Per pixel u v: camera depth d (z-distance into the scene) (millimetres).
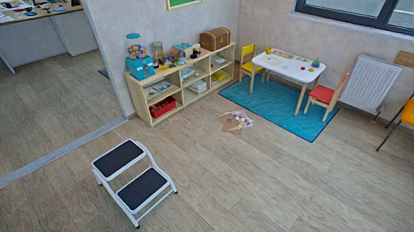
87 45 4126
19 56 3694
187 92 3047
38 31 3725
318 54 2787
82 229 1711
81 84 3307
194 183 2025
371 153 2297
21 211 1820
